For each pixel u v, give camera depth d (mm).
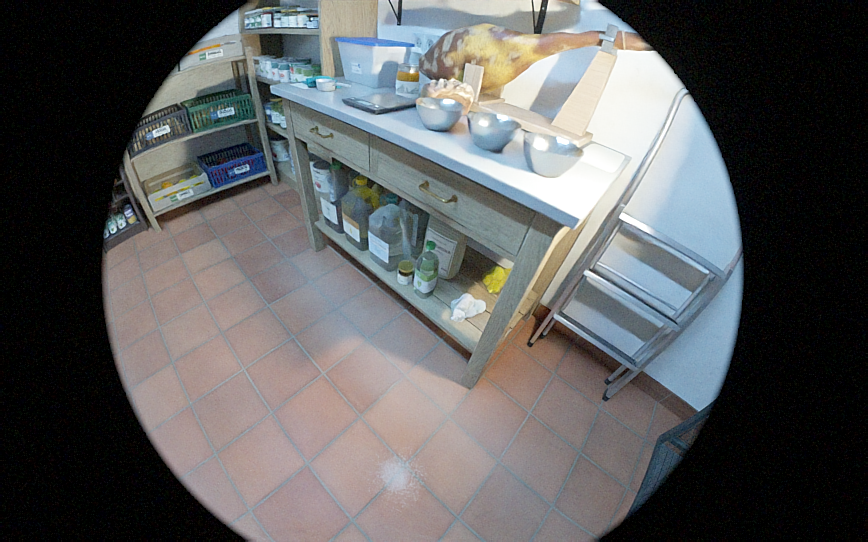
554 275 1179
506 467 938
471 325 1118
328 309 1356
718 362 879
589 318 1237
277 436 933
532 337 1320
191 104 1608
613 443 1012
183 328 1180
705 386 953
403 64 973
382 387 1112
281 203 1965
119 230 1488
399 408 1060
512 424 1052
